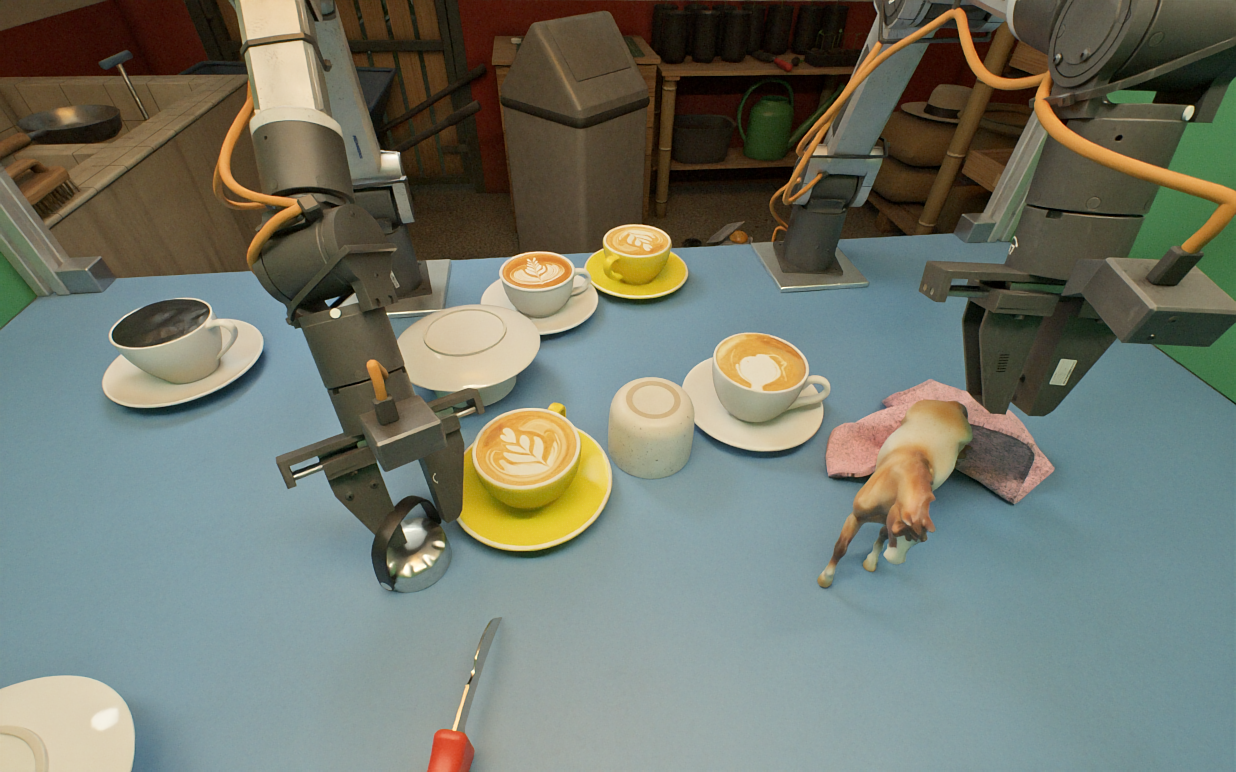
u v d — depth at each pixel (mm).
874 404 617
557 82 1628
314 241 359
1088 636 428
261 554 464
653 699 388
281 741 364
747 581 456
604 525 492
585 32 1687
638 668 403
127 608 427
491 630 396
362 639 414
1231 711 390
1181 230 670
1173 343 264
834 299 775
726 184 2886
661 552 474
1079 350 346
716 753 364
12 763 295
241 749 360
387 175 634
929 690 396
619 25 2336
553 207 1925
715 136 2427
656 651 412
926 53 2590
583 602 439
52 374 624
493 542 454
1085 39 284
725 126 2543
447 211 2580
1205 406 627
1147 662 414
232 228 1445
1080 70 287
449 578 452
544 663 404
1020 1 341
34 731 308
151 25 2114
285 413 586
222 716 374
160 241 1169
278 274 372
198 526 482
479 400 451
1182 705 393
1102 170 290
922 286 354
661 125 2305
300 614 427
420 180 2659
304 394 609
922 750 368
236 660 401
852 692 394
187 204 1269
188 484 515
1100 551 484
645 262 729
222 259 1389
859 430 545
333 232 356
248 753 358
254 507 498
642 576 457
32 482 513
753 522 498
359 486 406
